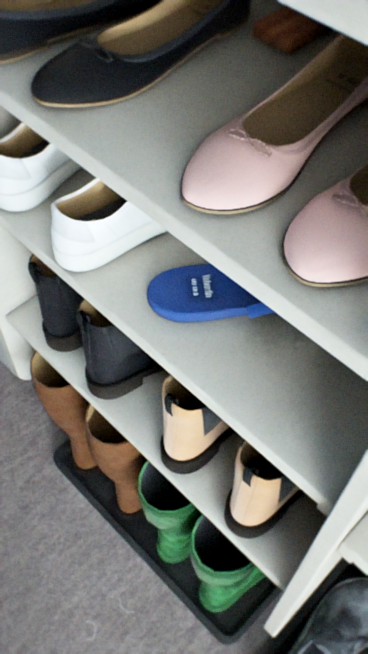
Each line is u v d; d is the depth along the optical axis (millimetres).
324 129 526
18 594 1273
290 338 681
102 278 725
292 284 451
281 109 553
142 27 620
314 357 668
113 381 933
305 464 598
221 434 897
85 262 717
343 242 444
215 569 1258
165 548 1248
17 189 757
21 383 1556
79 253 705
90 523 1359
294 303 441
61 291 897
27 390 1545
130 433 932
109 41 609
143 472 1043
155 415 950
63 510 1374
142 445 922
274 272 458
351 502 515
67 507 1378
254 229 482
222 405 632
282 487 734
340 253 441
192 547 970
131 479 1162
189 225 483
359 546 604
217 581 976
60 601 1267
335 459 601
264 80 595
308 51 624
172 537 1185
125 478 1141
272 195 494
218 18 611
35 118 558
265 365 661
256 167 487
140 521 1357
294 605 784
